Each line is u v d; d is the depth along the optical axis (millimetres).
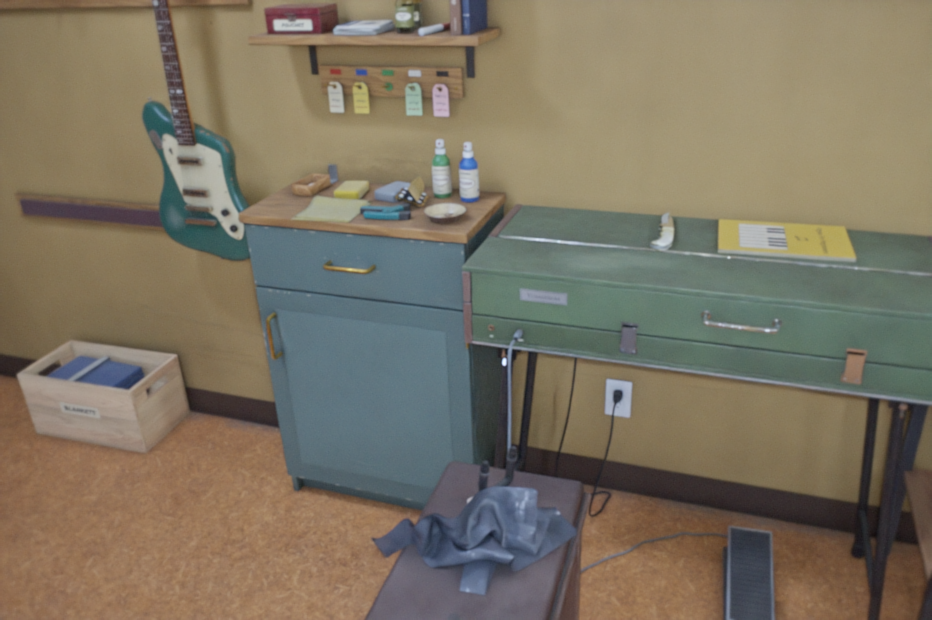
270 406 2696
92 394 2569
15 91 2484
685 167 1886
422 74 1990
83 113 2429
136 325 2753
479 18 1829
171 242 2534
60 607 2023
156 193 2468
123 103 2362
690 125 1840
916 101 1663
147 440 2616
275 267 2039
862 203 1786
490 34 1824
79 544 2233
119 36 2264
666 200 1935
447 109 1984
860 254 1643
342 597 2019
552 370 2257
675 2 1738
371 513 2305
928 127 1676
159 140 2177
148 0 2157
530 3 1843
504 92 1956
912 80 1649
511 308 1674
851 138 1736
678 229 1815
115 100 2367
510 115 1976
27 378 2634
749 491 2205
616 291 1576
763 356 1530
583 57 1856
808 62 1701
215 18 2136
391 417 2123
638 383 2181
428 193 2082
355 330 2037
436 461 2137
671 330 1572
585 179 1982
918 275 1543
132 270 2646
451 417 2056
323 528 2255
